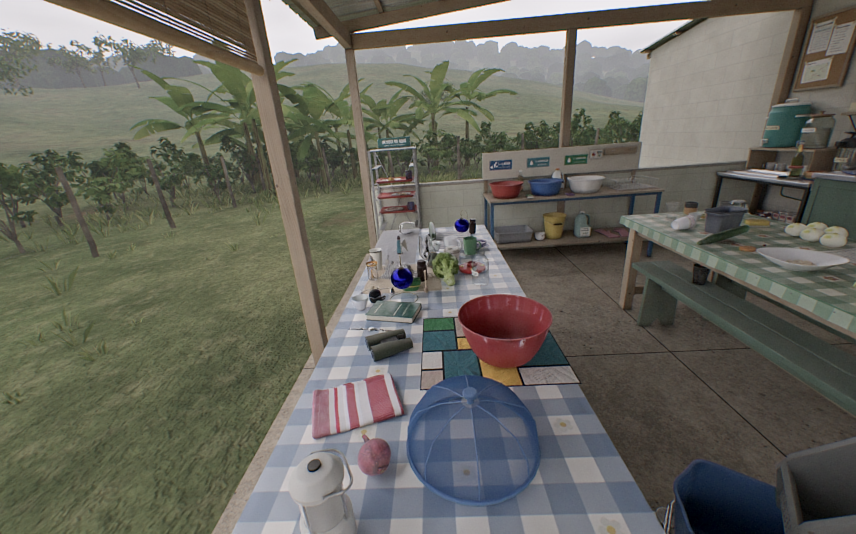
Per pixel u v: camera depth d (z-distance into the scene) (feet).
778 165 12.163
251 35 5.267
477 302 3.871
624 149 12.803
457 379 2.837
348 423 2.871
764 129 12.822
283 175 6.123
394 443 2.704
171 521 4.840
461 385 2.708
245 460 5.585
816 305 4.288
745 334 5.405
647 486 4.713
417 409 2.615
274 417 6.431
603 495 2.209
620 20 11.533
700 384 6.426
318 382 3.466
